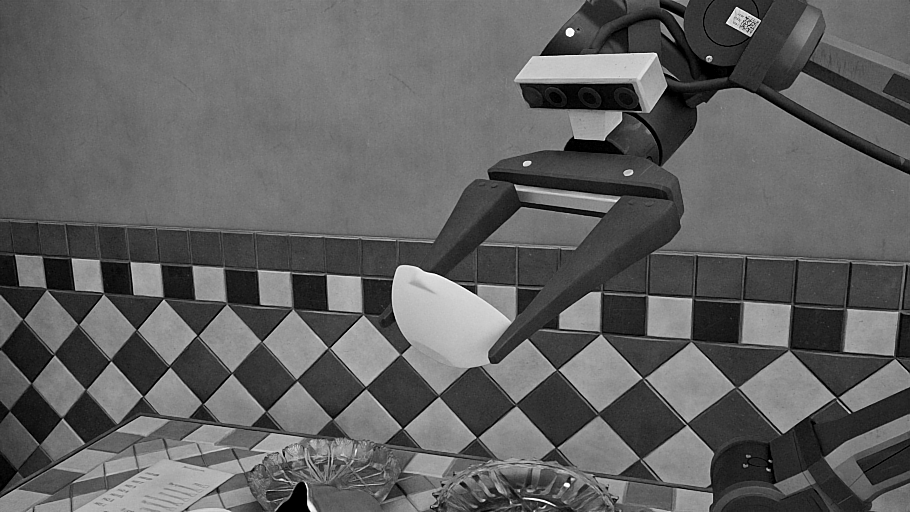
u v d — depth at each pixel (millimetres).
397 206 943
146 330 1089
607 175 454
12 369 1179
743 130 808
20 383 1180
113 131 1045
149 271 1066
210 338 1059
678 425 886
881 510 838
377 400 1003
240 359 1052
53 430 1180
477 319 379
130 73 1019
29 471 1212
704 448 883
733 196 824
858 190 788
